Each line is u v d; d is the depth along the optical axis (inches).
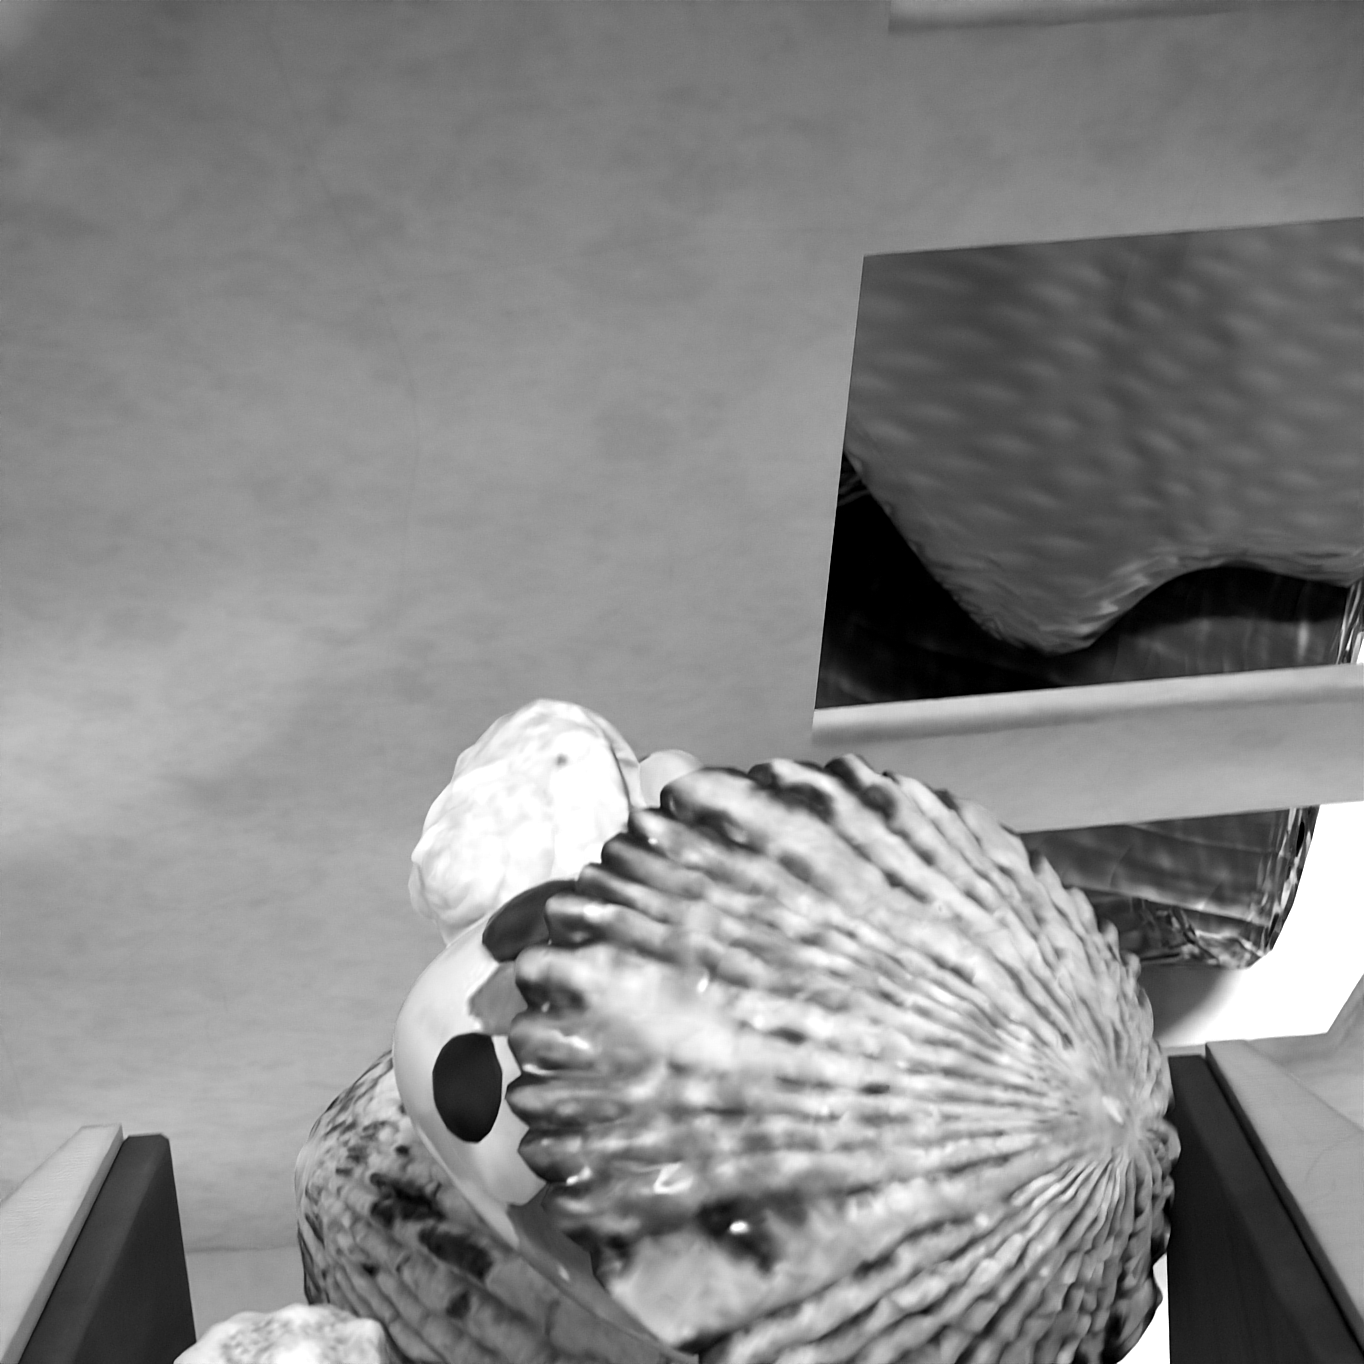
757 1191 3.79
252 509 6.87
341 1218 4.97
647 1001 3.84
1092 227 6.23
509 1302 4.66
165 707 7.68
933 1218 3.80
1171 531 12.24
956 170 6.00
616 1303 4.05
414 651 7.55
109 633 7.31
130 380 6.37
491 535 7.08
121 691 7.58
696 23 5.53
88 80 5.50
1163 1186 4.23
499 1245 4.70
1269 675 8.39
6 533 6.86
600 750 4.97
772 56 5.63
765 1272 3.80
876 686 12.78
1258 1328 4.32
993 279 11.92
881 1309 3.84
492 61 5.57
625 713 7.96
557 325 6.34
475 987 4.13
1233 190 6.17
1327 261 12.51
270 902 8.81
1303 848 12.43
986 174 6.03
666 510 7.06
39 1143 10.41
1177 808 8.88
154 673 7.51
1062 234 6.24
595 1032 3.83
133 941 8.96
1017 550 11.91
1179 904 12.11
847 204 6.07
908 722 8.29
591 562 7.24
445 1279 4.75
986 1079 3.82
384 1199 4.89
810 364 6.57
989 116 5.86
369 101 5.63
